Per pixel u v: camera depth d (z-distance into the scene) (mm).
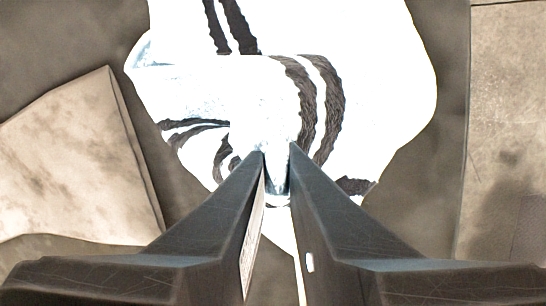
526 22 889
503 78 954
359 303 52
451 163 248
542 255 1078
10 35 295
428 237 270
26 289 52
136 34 271
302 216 94
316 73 146
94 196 307
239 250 85
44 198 324
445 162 249
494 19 912
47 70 298
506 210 1073
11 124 313
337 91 147
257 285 322
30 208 332
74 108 289
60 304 52
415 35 210
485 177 1058
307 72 145
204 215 86
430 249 273
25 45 295
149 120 292
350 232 73
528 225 1059
